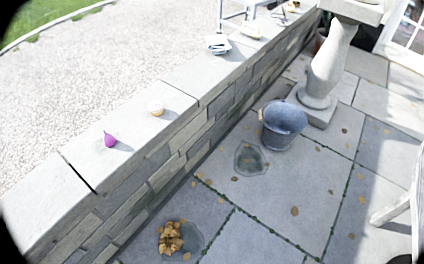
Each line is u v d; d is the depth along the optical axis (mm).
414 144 1519
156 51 2078
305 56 2324
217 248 1023
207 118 1172
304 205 1186
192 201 1181
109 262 946
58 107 1506
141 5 3004
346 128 1605
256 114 1669
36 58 1993
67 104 1531
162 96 933
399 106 1827
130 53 2043
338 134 1560
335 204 1191
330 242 1047
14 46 2225
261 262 984
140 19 2632
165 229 1030
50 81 1722
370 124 1647
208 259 987
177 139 988
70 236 660
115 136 773
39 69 1851
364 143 1507
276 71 1931
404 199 884
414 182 510
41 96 1587
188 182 1257
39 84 1693
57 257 638
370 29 2353
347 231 1084
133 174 826
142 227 1073
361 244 1035
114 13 2790
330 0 1038
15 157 1188
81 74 1794
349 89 1952
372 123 1656
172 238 1009
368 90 1962
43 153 1226
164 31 2392
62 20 2632
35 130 1346
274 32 1424
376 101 1854
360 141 1523
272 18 1603
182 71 1068
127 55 2017
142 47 2128
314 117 1551
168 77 1029
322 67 1368
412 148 1490
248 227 1098
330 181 1293
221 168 1331
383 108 1792
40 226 535
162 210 1139
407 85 2083
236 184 1262
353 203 1195
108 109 1508
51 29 2485
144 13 2777
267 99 1796
